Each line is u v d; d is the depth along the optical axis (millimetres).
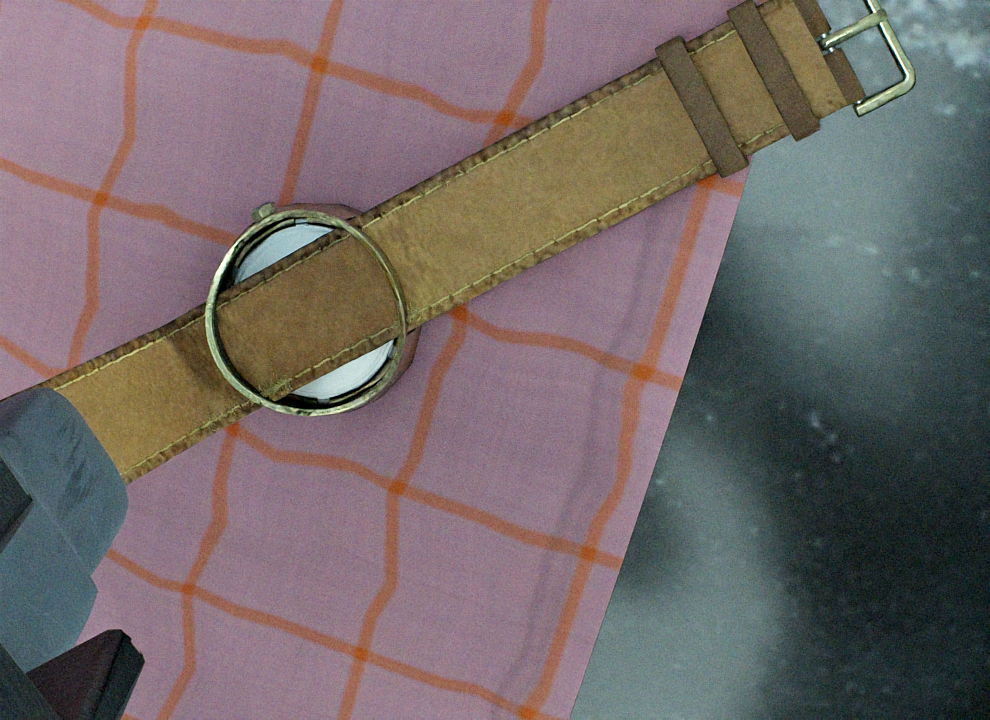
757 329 190
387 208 187
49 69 204
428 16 190
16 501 83
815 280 187
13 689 72
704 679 202
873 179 182
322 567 210
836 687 198
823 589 195
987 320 182
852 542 193
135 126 202
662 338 192
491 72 189
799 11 176
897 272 184
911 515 190
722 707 202
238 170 200
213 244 203
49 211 208
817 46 176
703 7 182
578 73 187
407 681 211
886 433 189
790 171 184
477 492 202
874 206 183
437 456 203
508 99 190
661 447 196
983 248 181
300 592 212
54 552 132
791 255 187
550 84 188
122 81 201
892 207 182
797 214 185
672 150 183
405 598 208
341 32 193
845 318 187
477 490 202
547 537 201
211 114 199
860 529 192
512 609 205
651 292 191
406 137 194
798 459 192
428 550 206
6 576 121
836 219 184
